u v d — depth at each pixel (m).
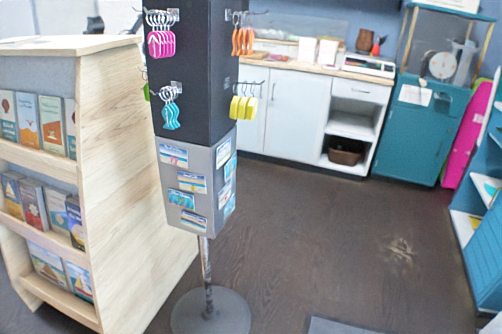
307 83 1.896
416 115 1.853
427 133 1.887
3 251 0.940
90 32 1.693
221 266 1.460
